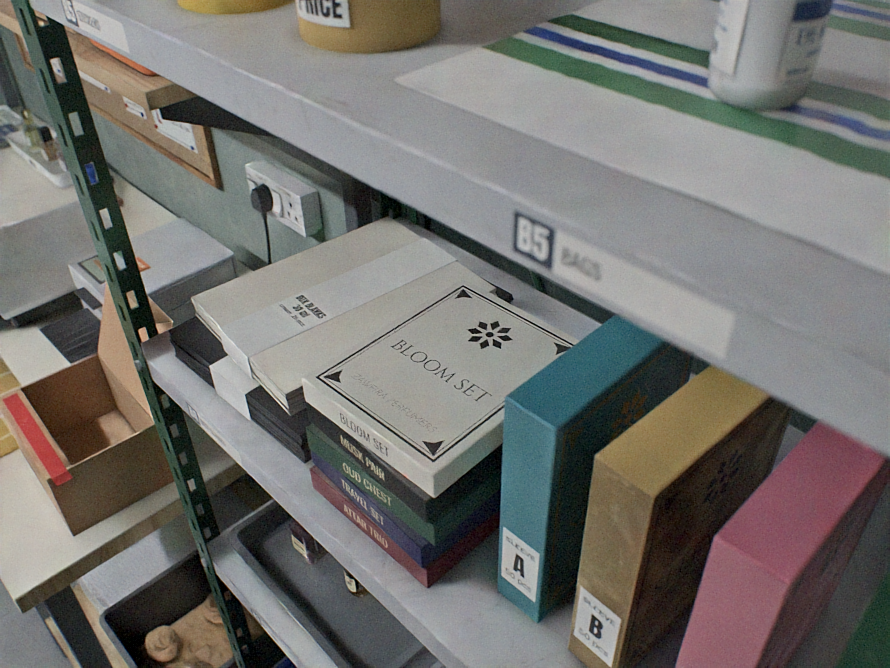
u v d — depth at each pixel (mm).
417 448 583
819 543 417
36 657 1909
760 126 368
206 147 1475
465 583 643
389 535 646
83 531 1086
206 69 470
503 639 605
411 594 636
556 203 319
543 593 593
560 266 322
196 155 1535
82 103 734
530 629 611
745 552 413
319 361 762
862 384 248
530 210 322
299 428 733
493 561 659
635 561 482
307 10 454
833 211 307
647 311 299
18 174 1912
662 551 502
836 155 344
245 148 1396
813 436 475
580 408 498
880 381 243
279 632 1007
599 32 471
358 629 1003
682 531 511
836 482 448
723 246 292
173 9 528
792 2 347
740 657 451
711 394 505
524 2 525
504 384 635
